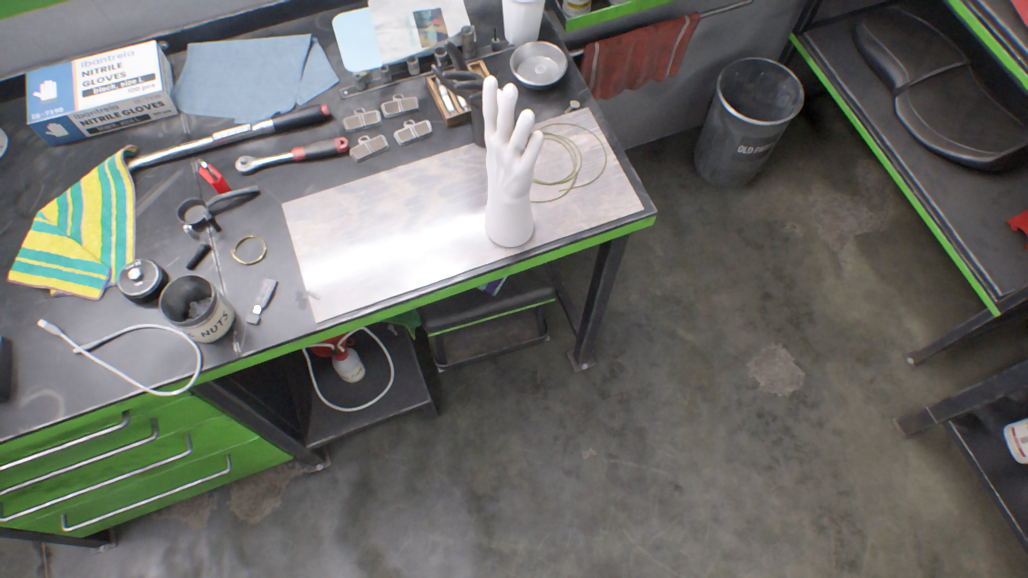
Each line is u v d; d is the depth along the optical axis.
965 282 2.069
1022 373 1.416
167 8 1.216
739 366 1.953
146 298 1.055
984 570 1.725
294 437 1.575
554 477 1.820
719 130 1.994
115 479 1.257
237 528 1.761
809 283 2.065
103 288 1.075
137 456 1.298
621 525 1.770
